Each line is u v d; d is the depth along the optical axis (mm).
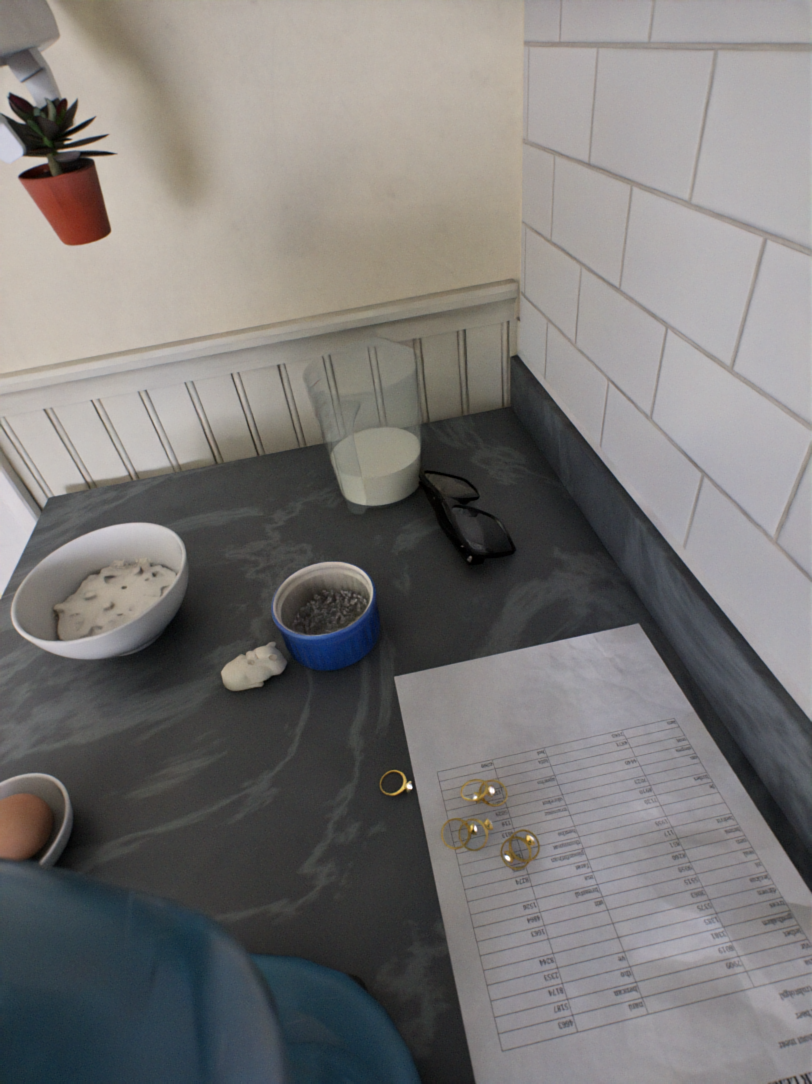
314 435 800
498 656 490
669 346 415
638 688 452
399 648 509
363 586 524
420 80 577
